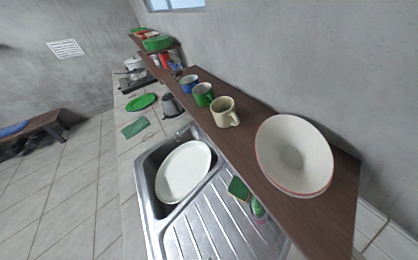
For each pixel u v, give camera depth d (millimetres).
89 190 1132
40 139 1500
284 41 342
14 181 1235
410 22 185
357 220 394
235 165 326
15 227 960
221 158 744
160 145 841
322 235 221
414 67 199
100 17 1813
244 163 329
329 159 271
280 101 445
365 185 339
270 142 338
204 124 446
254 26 395
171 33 1049
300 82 357
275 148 334
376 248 384
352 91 274
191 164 791
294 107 410
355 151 322
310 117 380
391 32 202
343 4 229
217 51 622
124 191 639
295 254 449
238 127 426
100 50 1872
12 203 1088
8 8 1345
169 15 911
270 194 273
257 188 283
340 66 271
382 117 254
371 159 302
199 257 457
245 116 466
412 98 214
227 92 600
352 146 322
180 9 825
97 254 827
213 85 661
